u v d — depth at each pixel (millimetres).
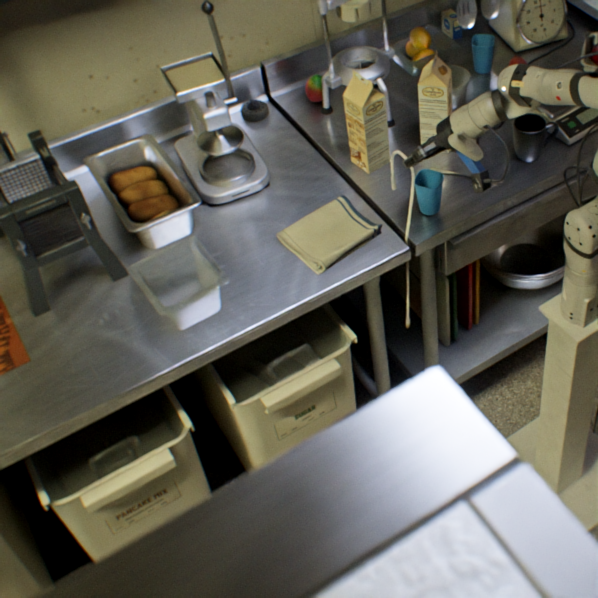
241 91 2424
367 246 2065
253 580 314
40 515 2584
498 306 2801
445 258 2214
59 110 2191
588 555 319
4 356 1849
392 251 2052
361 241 2047
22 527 2266
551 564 317
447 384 373
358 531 327
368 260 2033
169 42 2260
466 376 2638
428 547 323
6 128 2137
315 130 2377
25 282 1885
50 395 1778
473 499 336
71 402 1766
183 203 2121
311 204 2169
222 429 2619
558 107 2320
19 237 1785
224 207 2166
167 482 2064
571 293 2011
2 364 1834
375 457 349
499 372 2926
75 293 1972
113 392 1782
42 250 1847
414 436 355
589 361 2190
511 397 2855
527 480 341
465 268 2535
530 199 2246
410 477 342
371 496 337
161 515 2129
